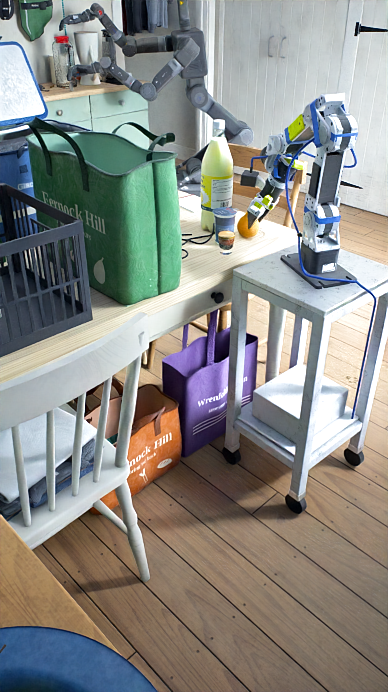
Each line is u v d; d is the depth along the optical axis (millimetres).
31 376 966
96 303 1448
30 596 647
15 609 634
